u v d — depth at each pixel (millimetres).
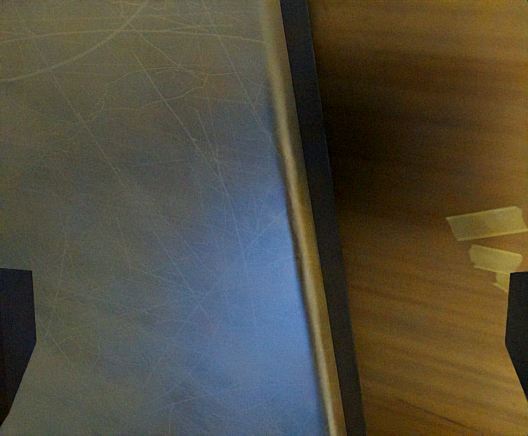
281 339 261
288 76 216
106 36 232
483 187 254
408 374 311
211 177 240
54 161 272
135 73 234
